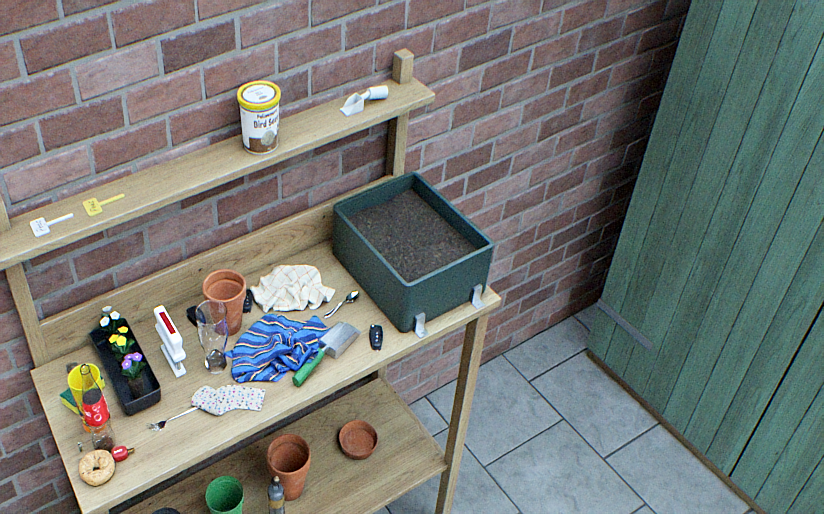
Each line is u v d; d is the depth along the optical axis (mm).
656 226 2650
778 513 2567
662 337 2780
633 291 2835
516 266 2915
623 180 2979
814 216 2152
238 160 1831
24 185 1709
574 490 2761
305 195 2161
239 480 2454
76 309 1892
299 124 1928
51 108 1645
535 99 2451
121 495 1663
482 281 1999
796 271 2250
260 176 2040
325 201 2148
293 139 1883
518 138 2509
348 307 2023
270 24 1809
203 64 1778
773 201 2245
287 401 1817
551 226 2889
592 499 2734
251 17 1773
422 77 2146
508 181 2606
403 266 1972
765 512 2637
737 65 2215
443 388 3104
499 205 2653
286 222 2095
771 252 2300
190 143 1876
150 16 1648
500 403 3041
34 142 1667
